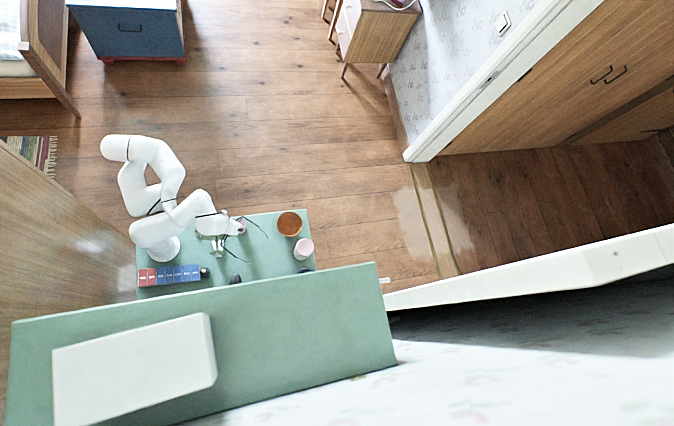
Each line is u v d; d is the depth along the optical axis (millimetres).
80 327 514
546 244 2911
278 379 555
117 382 423
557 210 3058
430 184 2826
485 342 661
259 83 2746
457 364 524
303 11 3095
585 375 357
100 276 1176
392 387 466
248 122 2614
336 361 584
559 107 2487
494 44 1814
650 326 516
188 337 456
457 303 2313
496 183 2992
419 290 769
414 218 2690
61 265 927
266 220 1641
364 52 2667
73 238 1011
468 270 2657
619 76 2141
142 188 1258
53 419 474
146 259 1464
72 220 1017
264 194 2462
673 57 2124
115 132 2351
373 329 616
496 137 2791
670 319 536
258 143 2578
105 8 2038
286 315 589
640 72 2224
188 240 1528
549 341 555
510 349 554
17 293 734
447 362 552
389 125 2918
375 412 375
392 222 2633
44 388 482
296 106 2760
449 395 382
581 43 1804
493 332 763
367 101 2944
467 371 470
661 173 3531
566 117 2680
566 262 416
